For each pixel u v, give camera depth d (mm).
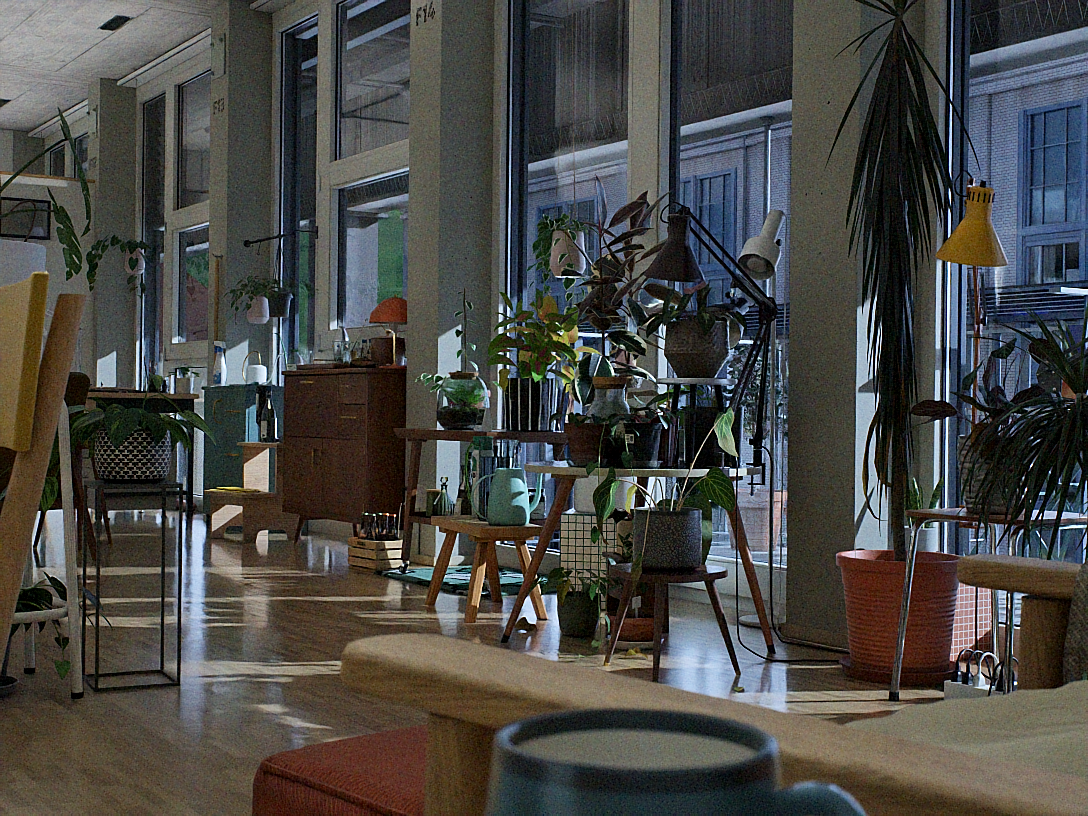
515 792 399
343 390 6864
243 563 6499
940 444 4465
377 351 7093
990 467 3457
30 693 3550
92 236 10786
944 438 4467
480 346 6595
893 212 3769
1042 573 1125
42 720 3250
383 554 6210
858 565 3820
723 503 3901
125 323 10831
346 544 7444
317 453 7098
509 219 6582
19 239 10506
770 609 4837
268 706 3426
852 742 554
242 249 8650
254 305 8461
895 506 3883
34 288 1152
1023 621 1153
